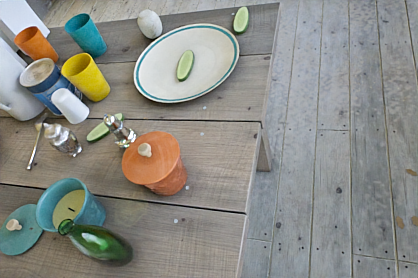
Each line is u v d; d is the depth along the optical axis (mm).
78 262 558
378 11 1708
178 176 543
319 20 1797
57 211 570
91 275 537
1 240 620
